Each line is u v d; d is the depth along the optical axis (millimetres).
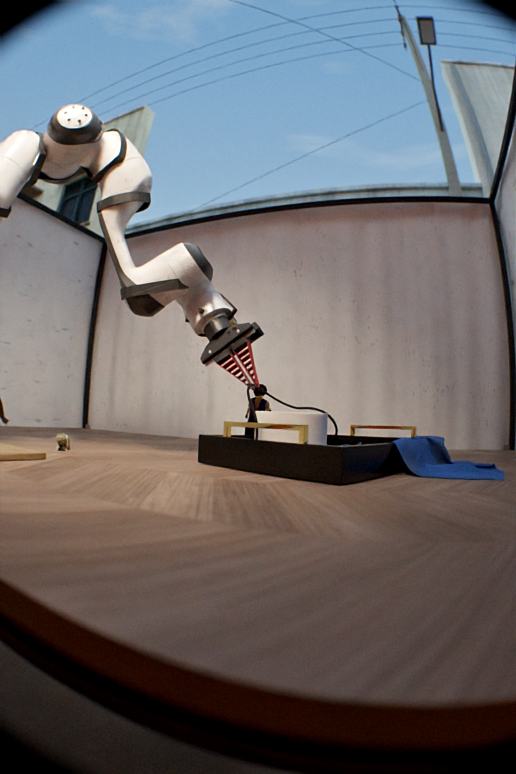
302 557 237
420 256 1346
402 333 1355
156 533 270
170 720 121
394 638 129
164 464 681
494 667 94
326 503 412
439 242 1324
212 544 257
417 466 655
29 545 199
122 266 726
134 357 1707
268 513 360
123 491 410
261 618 151
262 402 1067
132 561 207
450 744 76
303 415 691
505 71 3617
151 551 229
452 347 1289
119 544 234
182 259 728
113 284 1800
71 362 1694
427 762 87
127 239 1811
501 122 3675
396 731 84
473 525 295
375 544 263
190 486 481
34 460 554
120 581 176
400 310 1363
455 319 1293
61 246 1565
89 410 1768
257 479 572
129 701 130
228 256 1602
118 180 671
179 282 739
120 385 1722
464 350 1271
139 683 115
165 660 112
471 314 1271
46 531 233
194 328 814
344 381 1402
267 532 295
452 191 3509
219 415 1549
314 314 1466
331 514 361
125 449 899
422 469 658
